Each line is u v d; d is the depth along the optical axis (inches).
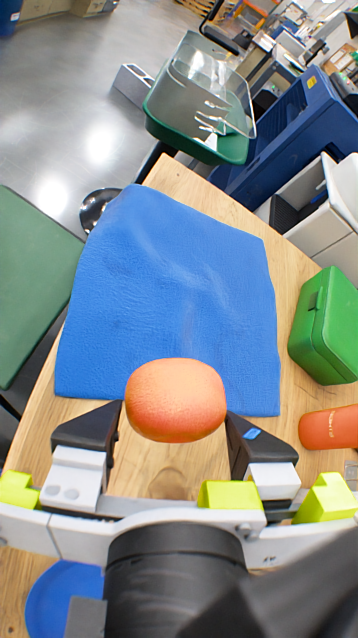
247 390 18.77
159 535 3.24
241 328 20.35
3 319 21.99
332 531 3.97
